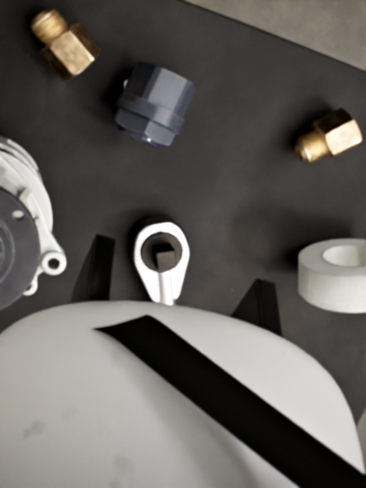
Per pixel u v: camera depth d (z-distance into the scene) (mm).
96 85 407
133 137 410
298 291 482
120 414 95
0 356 109
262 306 142
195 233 451
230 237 458
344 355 509
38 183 355
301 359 118
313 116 442
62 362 102
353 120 422
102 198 431
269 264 470
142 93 380
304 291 439
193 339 108
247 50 419
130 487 87
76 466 89
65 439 92
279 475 95
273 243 466
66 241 435
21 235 314
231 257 462
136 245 429
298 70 430
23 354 106
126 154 425
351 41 1458
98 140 418
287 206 459
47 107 405
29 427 95
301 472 85
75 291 145
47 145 413
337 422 112
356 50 1467
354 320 500
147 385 99
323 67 433
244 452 95
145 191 435
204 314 115
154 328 107
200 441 94
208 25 409
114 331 105
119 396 97
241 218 455
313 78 434
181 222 447
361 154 458
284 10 1406
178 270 439
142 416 95
